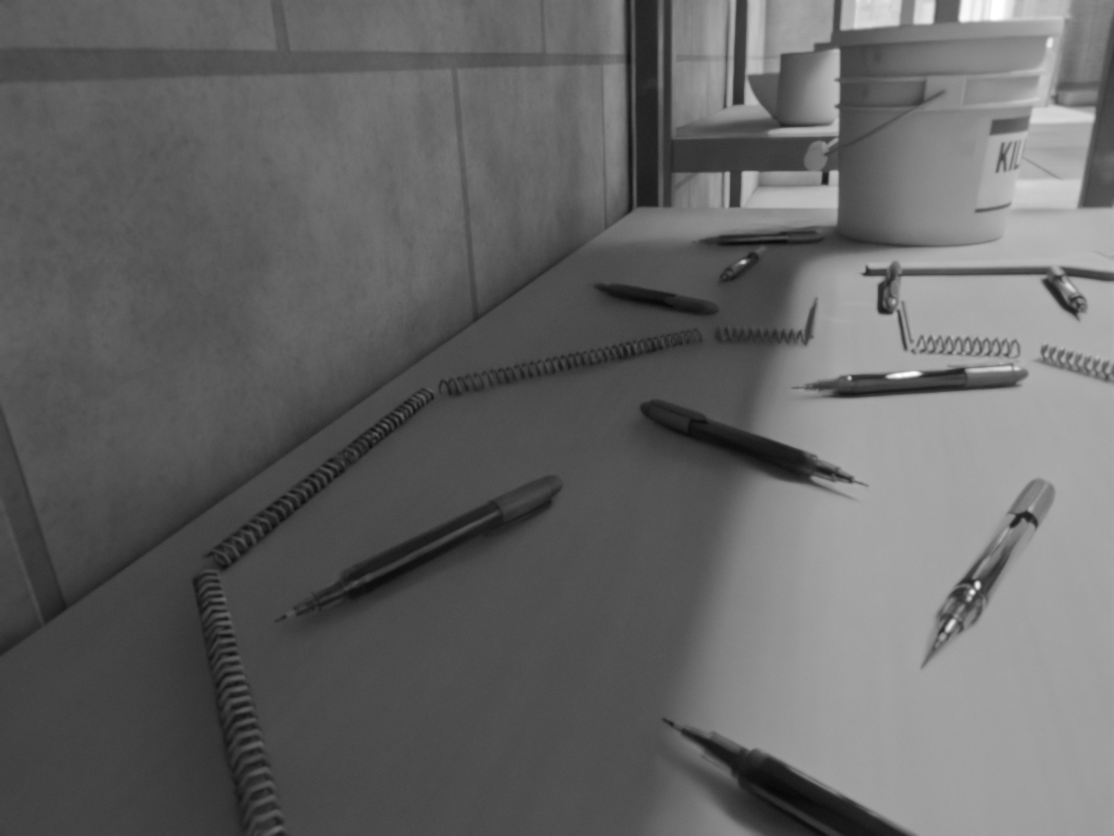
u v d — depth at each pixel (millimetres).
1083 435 400
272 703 252
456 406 471
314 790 220
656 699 246
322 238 457
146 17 332
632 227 973
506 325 618
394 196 527
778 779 203
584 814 209
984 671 251
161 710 251
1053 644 261
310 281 449
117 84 321
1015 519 309
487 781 220
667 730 234
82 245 312
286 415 438
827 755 224
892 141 780
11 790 225
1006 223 831
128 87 326
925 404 444
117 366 331
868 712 237
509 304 673
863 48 774
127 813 216
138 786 224
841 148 801
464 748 232
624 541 329
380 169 509
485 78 645
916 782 214
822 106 1182
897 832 187
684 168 1152
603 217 999
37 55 289
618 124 1032
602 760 225
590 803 212
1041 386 460
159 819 214
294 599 302
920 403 446
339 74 460
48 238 298
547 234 811
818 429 420
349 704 250
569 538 333
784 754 224
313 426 462
